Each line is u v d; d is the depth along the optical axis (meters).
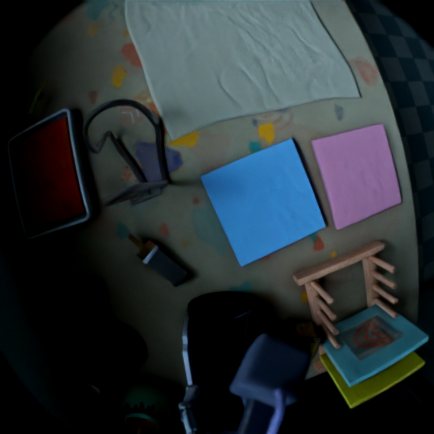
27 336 0.278
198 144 0.311
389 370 0.268
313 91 0.311
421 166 1.271
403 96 1.194
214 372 0.277
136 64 0.285
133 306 0.337
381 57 1.146
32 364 0.261
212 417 1.024
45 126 0.273
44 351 0.302
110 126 0.297
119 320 0.339
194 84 0.298
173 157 0.311
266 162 0.312
